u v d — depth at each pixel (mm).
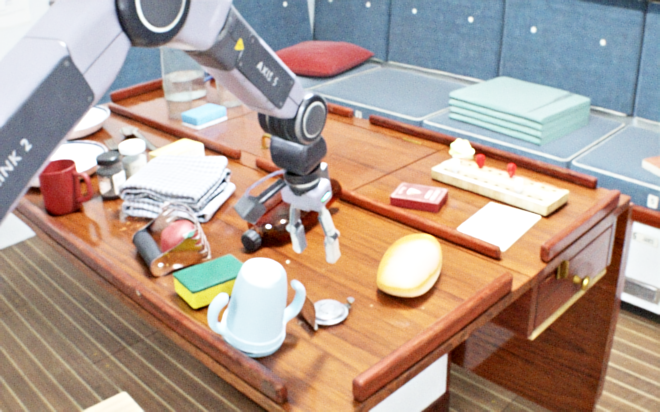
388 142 1607
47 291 2473
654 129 2531
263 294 869
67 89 472
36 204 1381
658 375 1926
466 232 1202
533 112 2335
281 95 721
